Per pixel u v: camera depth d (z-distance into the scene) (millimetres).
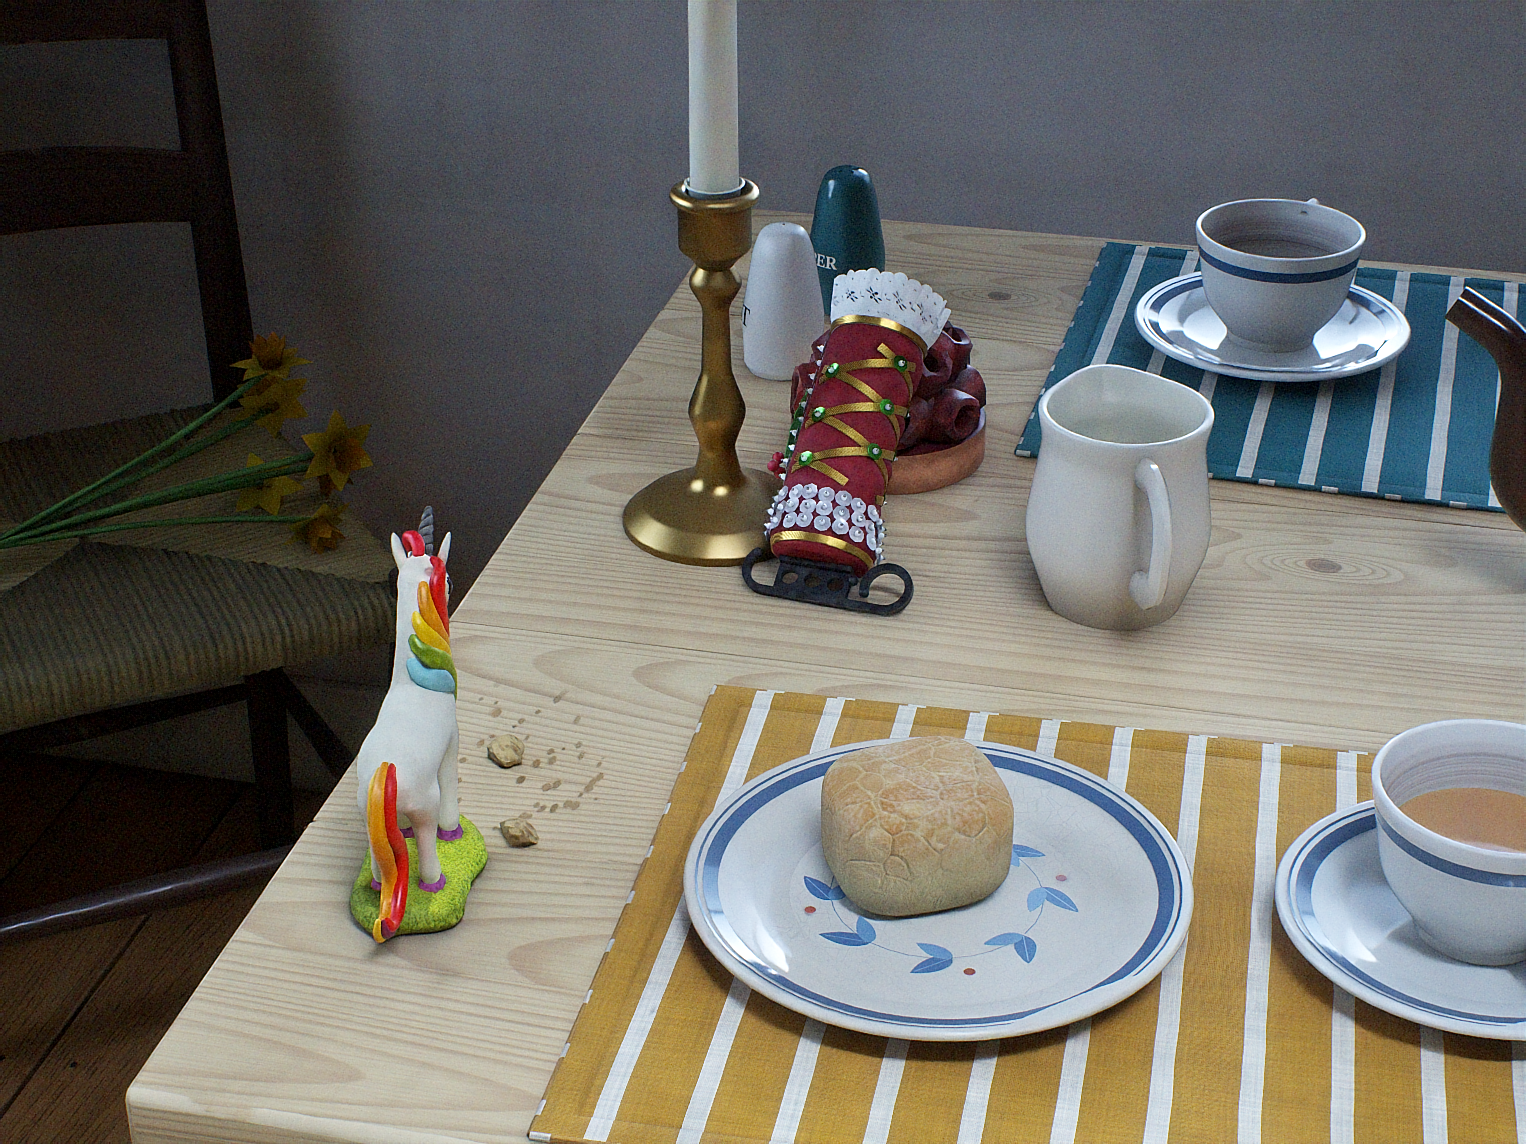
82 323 2242
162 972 2172
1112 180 1967
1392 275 1496
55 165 1976
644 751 1066
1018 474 1283
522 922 965
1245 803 1028
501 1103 876
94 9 1948
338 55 2067
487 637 1146
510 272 2124
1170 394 1155
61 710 1736
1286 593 1179
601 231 2087
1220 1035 903
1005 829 939
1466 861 884
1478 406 1345
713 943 921
